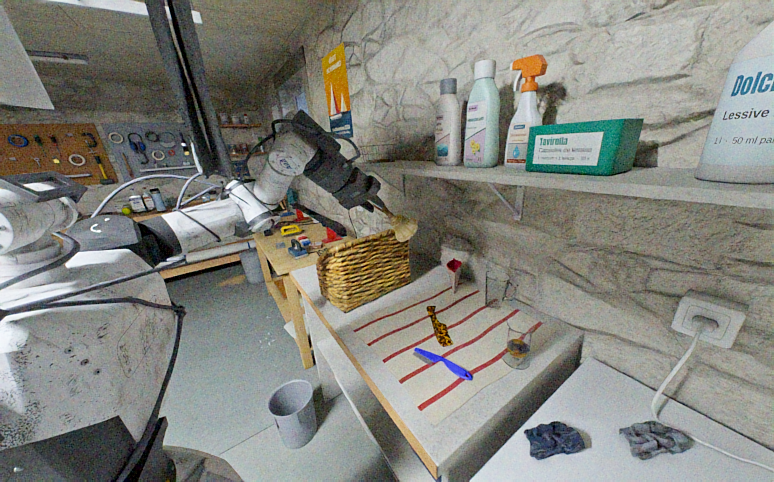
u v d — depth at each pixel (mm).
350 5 1369
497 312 915
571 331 809
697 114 524
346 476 1267
